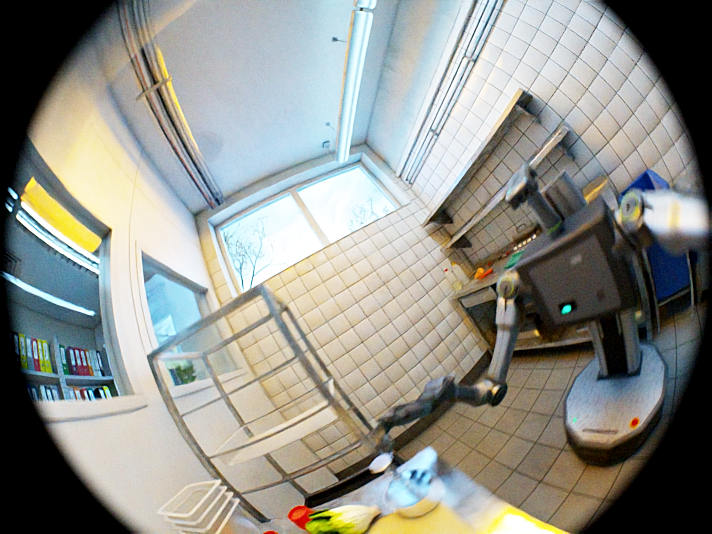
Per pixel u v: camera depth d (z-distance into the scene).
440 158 1.704
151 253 0.746
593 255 0.263
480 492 0.138
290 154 1.999
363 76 1.534
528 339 1.198
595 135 0.453
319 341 1.523
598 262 0.253
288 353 1.446
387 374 1.488
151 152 0.893
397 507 0.167
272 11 0.576
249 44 0.744
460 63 0.907
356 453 1.166
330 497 0.487
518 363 1.264
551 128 0.714
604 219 0.211
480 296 1.450
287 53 0.976
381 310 1.697
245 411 0.856
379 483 0.291
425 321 1.709
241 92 1.071
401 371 1.511
